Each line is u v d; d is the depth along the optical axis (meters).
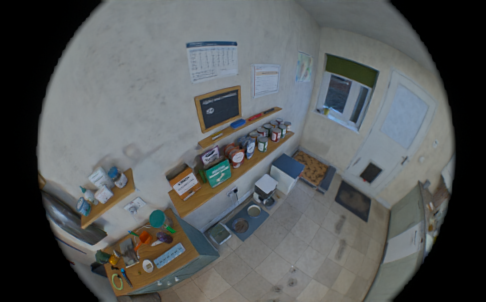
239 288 0.793
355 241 0.994
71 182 0.161
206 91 0.574
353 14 0.310
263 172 1.697
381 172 1.212
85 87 0.140
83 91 0.139
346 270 0.725
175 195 0.678
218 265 1.005
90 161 0.254
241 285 0.823
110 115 0.283
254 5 0.386
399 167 0.907
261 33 0.557
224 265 1.010
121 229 0.464
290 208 1.557
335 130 1.670
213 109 0.648
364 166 1.467
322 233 1.219
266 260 1.055
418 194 0.496
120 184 0.337
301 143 2.332
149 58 0.295
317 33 0.941
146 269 0.357
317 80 1.486
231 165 0.873
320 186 1.639
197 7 0.260
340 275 0.703
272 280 0.856
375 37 0.440
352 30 0.615
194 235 0.832
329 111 1.608
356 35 0.649
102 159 0.308
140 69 0.295
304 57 1.020
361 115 1.306
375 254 0.698
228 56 0.535
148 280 0.307
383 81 0.733
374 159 1.283
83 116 0.177
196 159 0.756
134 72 0.283
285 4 0.466
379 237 0.868
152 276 0.339
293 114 1.488
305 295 0.631
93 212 0.221
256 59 0.666
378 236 0.889
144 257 0.421
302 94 1.410
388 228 0.894
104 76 0.191
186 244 0.556
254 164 0.878
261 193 1.504
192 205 0.637
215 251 1.016
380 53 0.551
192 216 1.015
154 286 0.374
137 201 0.524
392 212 0.986
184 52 0.382
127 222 0.499
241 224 1.412
